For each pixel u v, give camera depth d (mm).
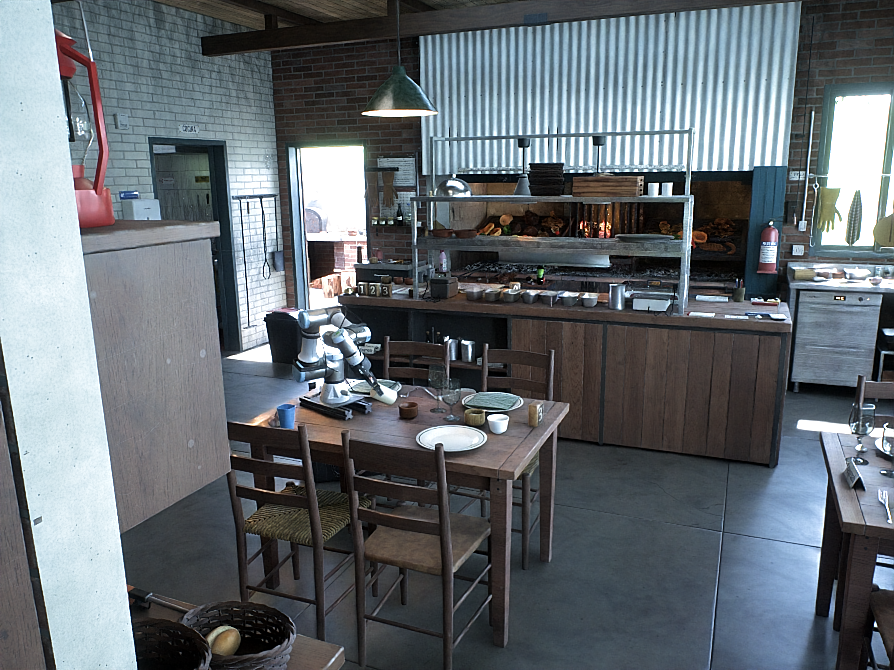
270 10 6091
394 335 5361
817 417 5113
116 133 5664
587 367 4571
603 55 6041
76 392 731
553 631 2771
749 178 6018
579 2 5113
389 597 3011
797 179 5740
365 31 5795
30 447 688
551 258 4847
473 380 5185
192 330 940
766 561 3241
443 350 3626
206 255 954
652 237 4273
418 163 6991
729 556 3289
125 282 832
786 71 5540
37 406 691
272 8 6114
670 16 5766
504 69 6390
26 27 651
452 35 6497
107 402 821
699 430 4379
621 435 4581
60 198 698
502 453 2596
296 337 6627
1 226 645
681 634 2740
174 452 926
